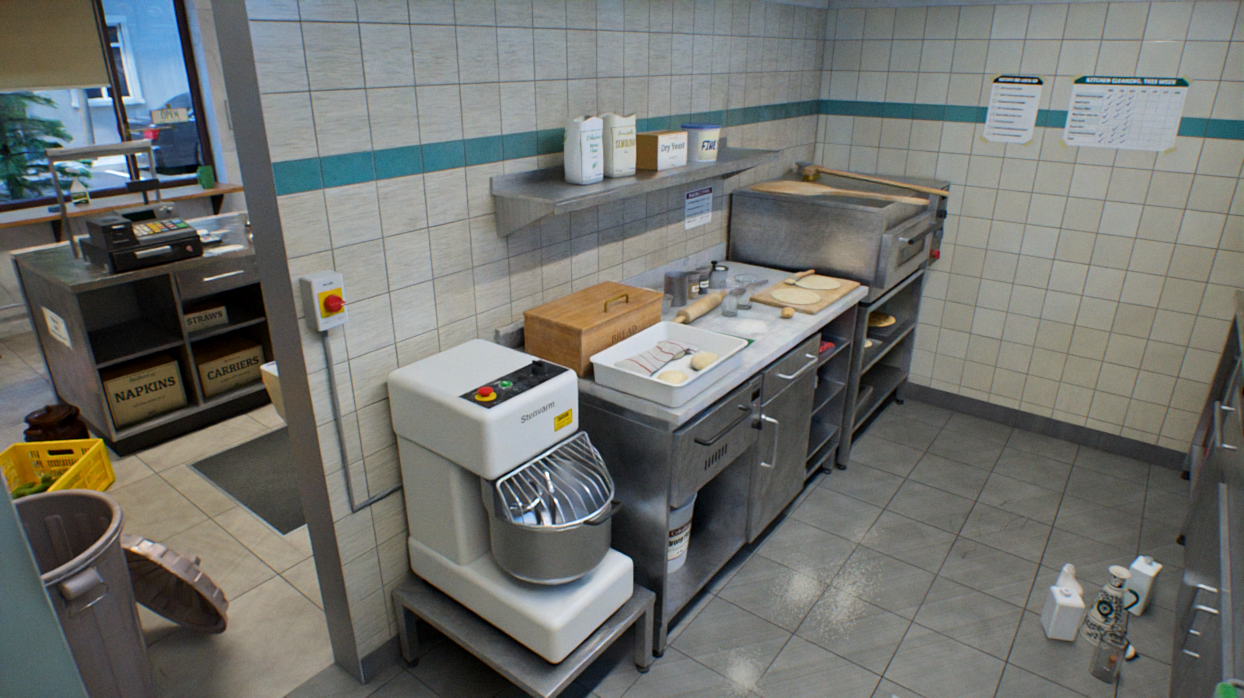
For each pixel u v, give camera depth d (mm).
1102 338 3328
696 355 2174
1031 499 3085
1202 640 1725
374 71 1751
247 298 3916
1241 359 2329
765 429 2454
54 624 601
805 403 2713
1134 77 2965
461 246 2103
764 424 2437
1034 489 3156
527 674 1854
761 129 3393
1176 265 3066
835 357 3118
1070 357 3438
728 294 2874
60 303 3241
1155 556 2716
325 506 1958
